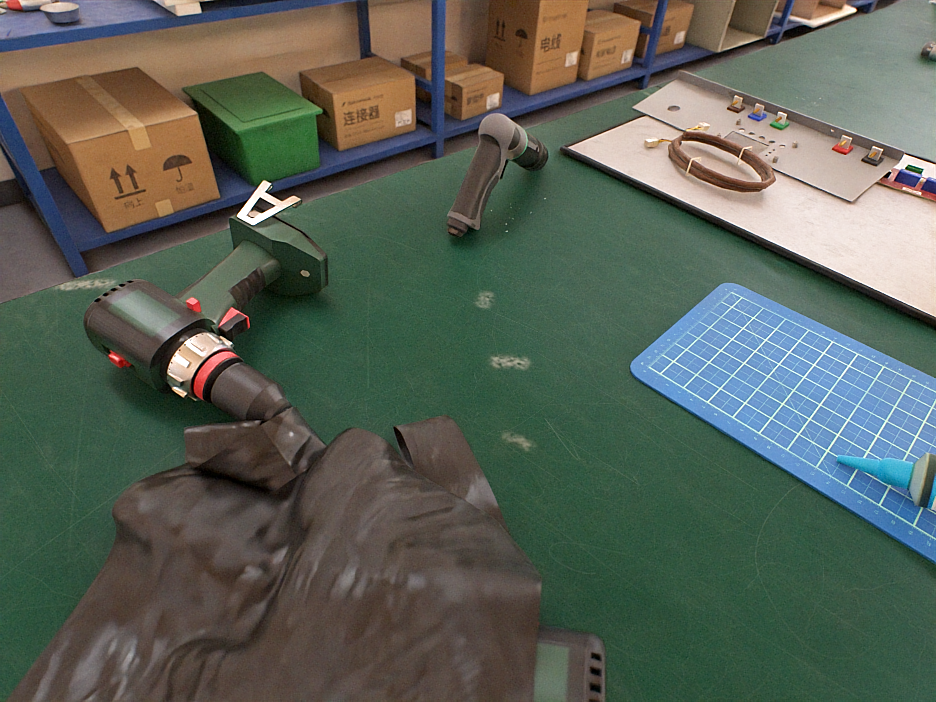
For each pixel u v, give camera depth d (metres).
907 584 0.437
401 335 0.609
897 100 1.167
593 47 3.010
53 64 2.080
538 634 0.331
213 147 2.310
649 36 3.213
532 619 0.326
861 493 0.490
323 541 0.381
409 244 0.730
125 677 0.367
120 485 0.467
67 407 0.521
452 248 0.728
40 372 0.550
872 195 0.854
